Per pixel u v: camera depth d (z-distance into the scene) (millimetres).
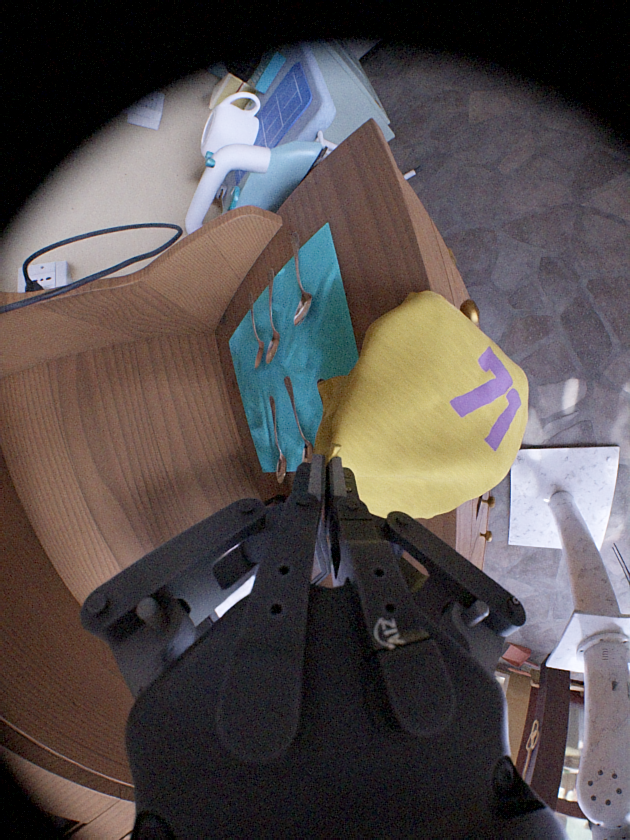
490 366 113
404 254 105
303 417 251
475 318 159
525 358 609
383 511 161
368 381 117
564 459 650
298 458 294
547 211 242
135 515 251
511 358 645
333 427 110
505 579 1053
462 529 257
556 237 287
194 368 304
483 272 532
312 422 245
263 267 181
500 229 389
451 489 154
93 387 165
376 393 116
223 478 386
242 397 333
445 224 485
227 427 380
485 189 306
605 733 95
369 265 123
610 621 203
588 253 248
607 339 363
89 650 128
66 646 91
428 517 183
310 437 258
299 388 234
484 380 117
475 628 51
